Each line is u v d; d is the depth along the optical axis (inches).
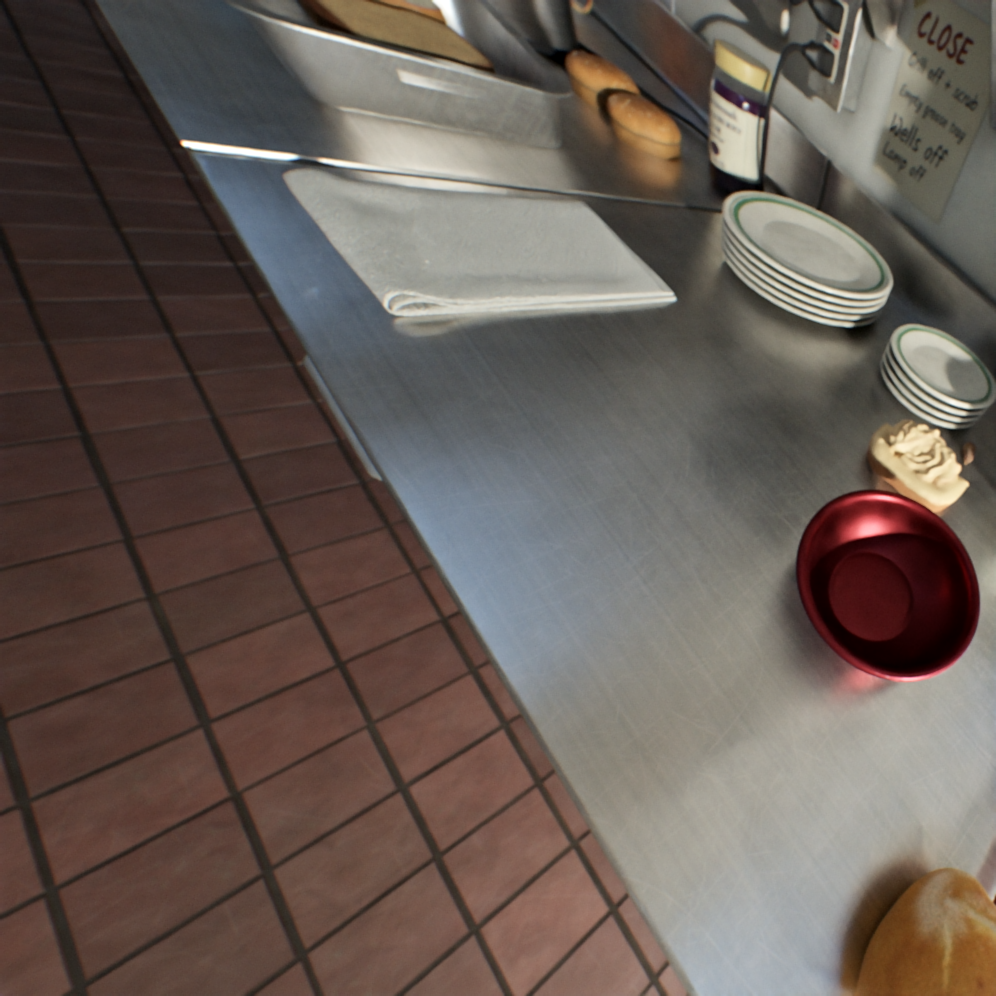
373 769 27.20
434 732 29.32
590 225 16.75
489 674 32.34
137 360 33.94
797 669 10.47
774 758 9.14
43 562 26.18
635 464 11.79
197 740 24.92
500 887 26.71
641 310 15.61
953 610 12.30
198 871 22.58
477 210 14.55
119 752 23.58
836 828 8.90
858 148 24.78
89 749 23.23
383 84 14.80
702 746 8.69
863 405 18.40
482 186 15.69
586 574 9.60
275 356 38.48
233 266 41.44
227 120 12.42
